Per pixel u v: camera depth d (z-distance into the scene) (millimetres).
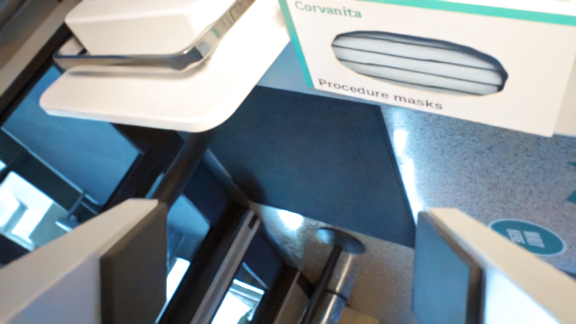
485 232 87
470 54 326
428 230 96
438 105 371
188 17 358
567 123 454
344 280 4162
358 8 323
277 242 4063
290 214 3356
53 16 2049
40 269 64
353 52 374
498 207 2128
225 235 3525
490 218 2236
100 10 427
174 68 356
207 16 358
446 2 299
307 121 2196
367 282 3920
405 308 4073
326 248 3642
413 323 4363
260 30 392
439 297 88
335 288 4520
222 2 364
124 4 413
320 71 398
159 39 396
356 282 4056
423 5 302
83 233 80
